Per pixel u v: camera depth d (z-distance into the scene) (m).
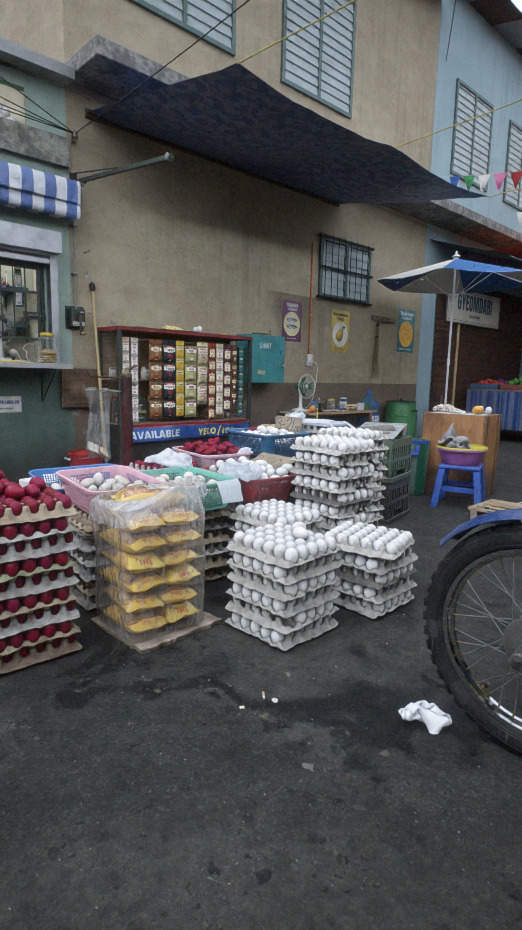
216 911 0.910
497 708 1.344
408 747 1.325
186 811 1.116
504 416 7.913
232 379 5.069
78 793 1.157
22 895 0.930
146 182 4.559
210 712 1.444
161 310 4.811
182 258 4.889
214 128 3.719
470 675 1.390
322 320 6.257
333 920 0.899
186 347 4.668
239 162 4.893
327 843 1.047
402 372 7.500
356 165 4.396
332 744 1.330
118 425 4.311
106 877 0.966
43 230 3.881
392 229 6.936
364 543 2.022
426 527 3.291
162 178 4.654
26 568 1.595
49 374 4.213
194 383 4.773
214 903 0.923
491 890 0.959
